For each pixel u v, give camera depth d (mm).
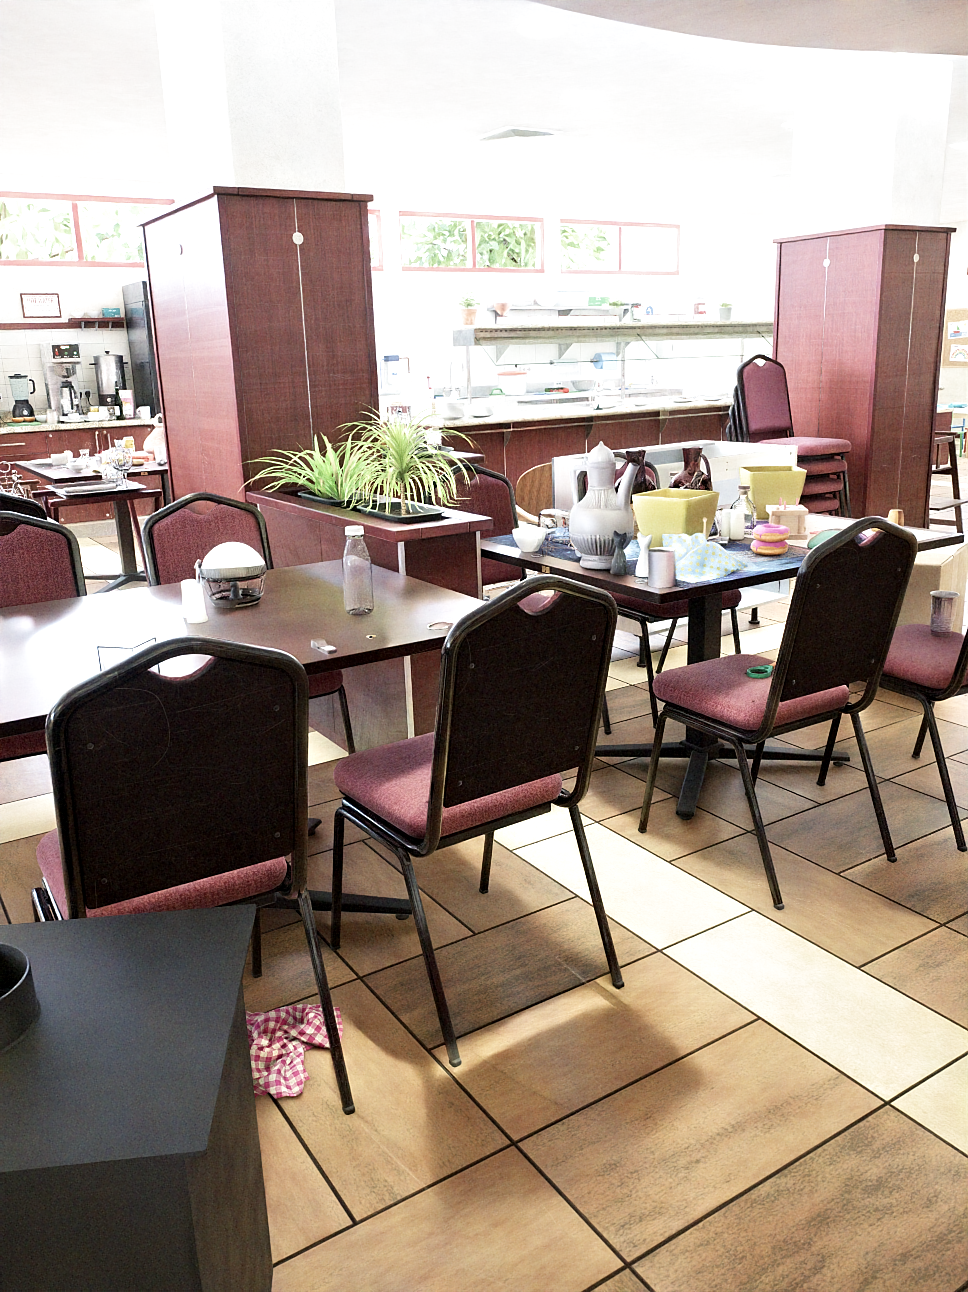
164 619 2438
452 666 1807
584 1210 1665
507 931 2473
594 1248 1594
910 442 6116
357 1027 2137
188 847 1679
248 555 2523
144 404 8608
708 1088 1929
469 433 7066
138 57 5102
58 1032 1143
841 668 2548
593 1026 2116
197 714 1581
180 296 4243
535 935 2452
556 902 2595
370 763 2268
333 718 3595
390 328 10006
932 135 5697
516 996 2223
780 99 6420
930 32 4405
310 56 3797
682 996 2204
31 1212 974
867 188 5730
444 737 1869
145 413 8279
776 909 2531
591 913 2539
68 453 6585
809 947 2367
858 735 2759
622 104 6417
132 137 6905
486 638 1832
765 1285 1522
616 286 11351
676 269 11859
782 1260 1563
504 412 8127
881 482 6048
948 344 13962
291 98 3792
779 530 2892
